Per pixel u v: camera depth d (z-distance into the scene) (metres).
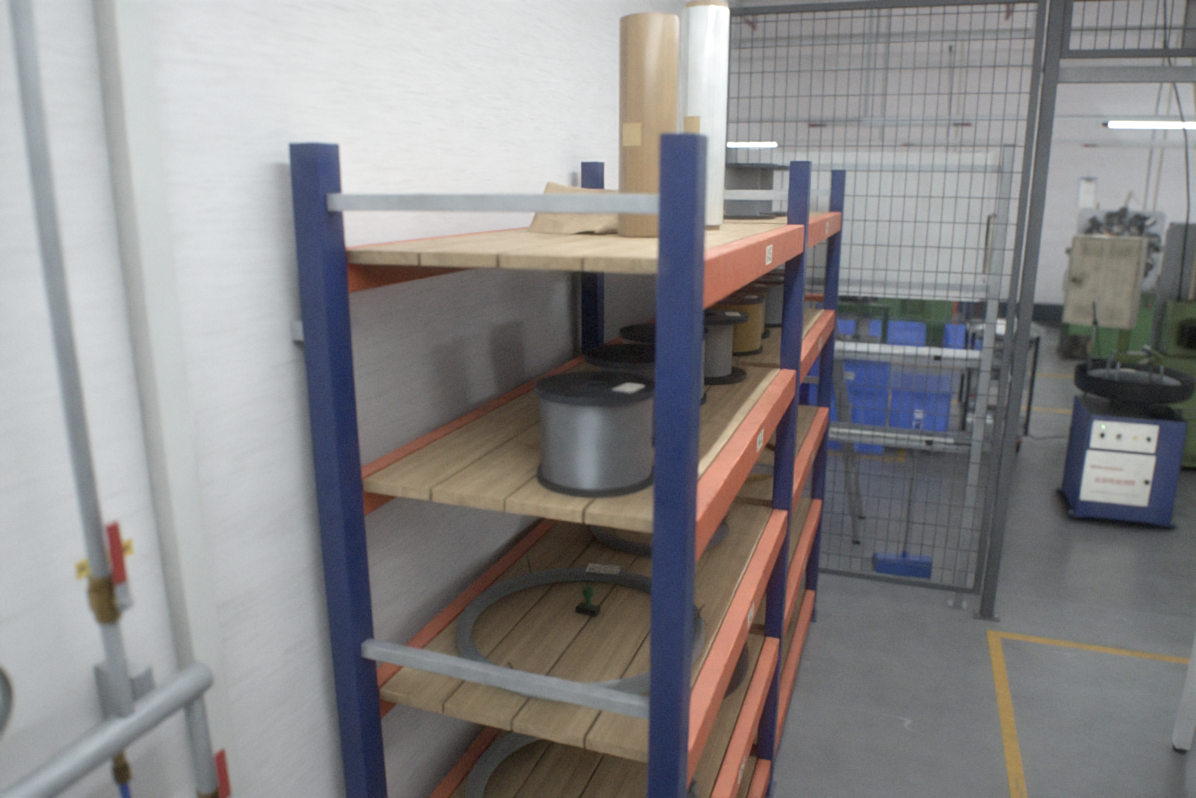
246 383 1.248
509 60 1.948
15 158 0.884
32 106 0.798
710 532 1.344
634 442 1.344
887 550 4.393
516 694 1.501
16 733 0.937
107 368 1.019
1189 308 5.362
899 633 3.570
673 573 1.188
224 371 1.205
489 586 1.921
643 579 1.886
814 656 3.400
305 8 1.290
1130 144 8.557
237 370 1.229
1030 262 3.302
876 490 5.264
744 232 1.790
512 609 1.807
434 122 1.671
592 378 1.431
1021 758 2.762
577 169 2.398
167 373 1.064
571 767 1.907
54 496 0.965
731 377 2.114
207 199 1.145
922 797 2.591
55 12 0.908
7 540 0.913
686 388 1.118
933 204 3.440
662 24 1.510
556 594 1.874
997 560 3.612
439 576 1.850
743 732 2.033
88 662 1.024
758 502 2.453
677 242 1.077
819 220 2.515
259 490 1.294
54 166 0.928
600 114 2.531
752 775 2.511
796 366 2.263
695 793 1.772
